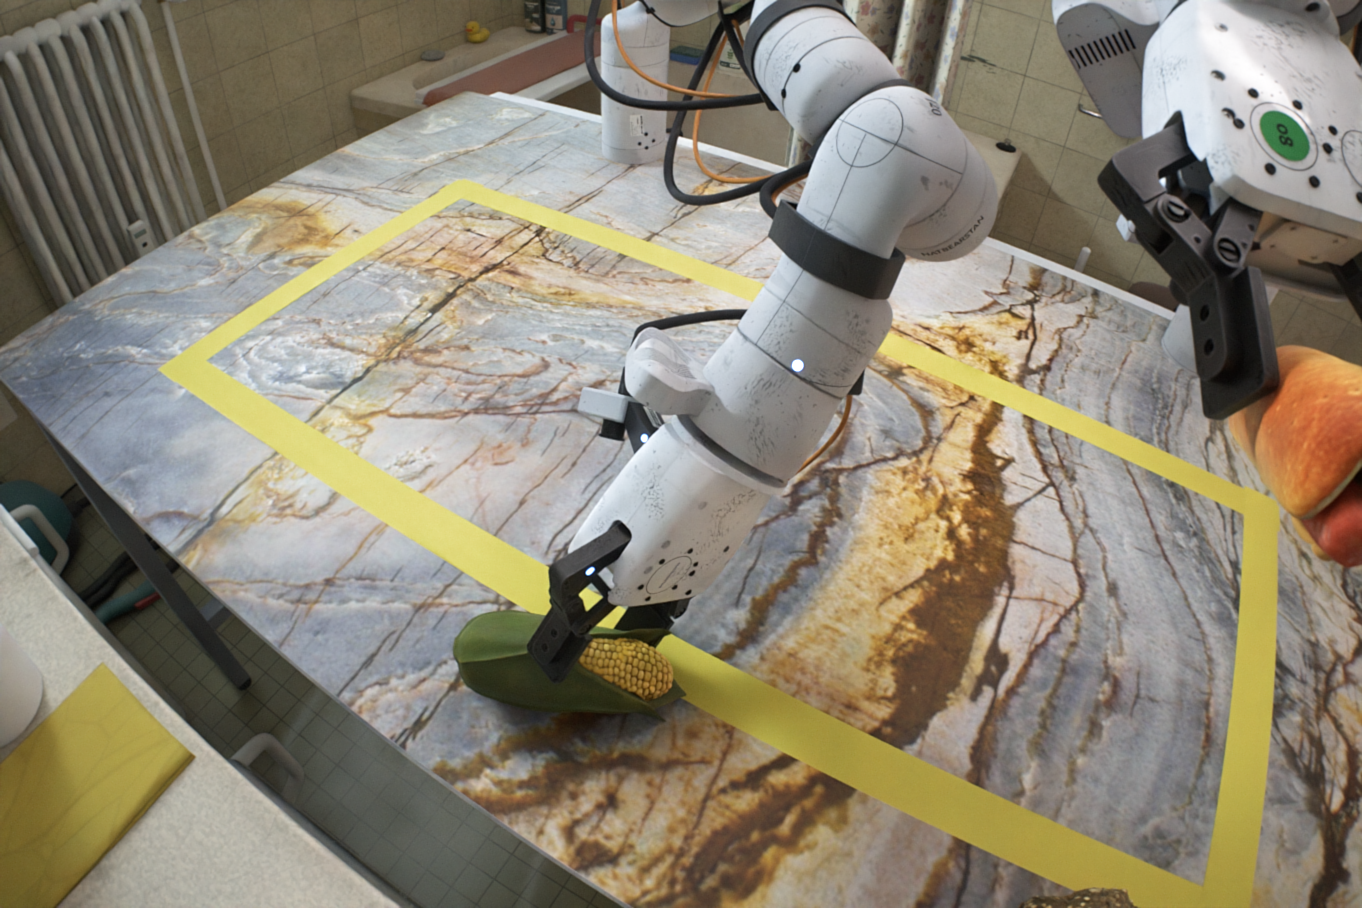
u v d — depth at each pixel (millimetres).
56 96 1119
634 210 948
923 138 329
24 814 307
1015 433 700
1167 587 579
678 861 424
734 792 456
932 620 552
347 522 584
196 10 1397
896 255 383
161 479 600
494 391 699
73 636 387
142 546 973
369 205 941
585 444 658
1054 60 1653
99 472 599
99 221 1313
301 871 317
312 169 1019
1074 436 702
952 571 584
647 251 880
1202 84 215
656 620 495
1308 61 214
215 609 1158
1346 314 1609
